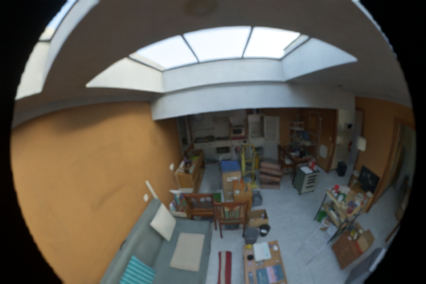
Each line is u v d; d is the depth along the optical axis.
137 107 1.602
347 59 0.368
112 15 0.131
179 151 3.211
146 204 1.600
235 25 0.350
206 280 1.033
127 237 0.945
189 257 1.112
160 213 1.474
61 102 0.418
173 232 1.541
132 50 0.394
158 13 0.216
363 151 1.342
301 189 2.299
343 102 1.530
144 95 1.639
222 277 1.011
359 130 2.423
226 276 1.014
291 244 1.334
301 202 2.149
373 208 0.804
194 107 1.912
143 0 0.134
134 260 0.731
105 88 0.739
